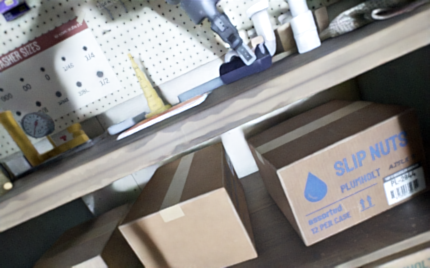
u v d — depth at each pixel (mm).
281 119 784
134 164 277
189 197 445
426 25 246
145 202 517
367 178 422
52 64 683
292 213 434
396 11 341
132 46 678
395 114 403
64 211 735
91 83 703
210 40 683
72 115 729
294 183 408
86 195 834
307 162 400
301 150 429
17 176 577
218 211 441
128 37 671
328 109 568
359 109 488
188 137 270
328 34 446
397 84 597
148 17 658
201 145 799
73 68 688
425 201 428
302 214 426
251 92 258
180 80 733
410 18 244
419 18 243
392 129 403
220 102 264
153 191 559
